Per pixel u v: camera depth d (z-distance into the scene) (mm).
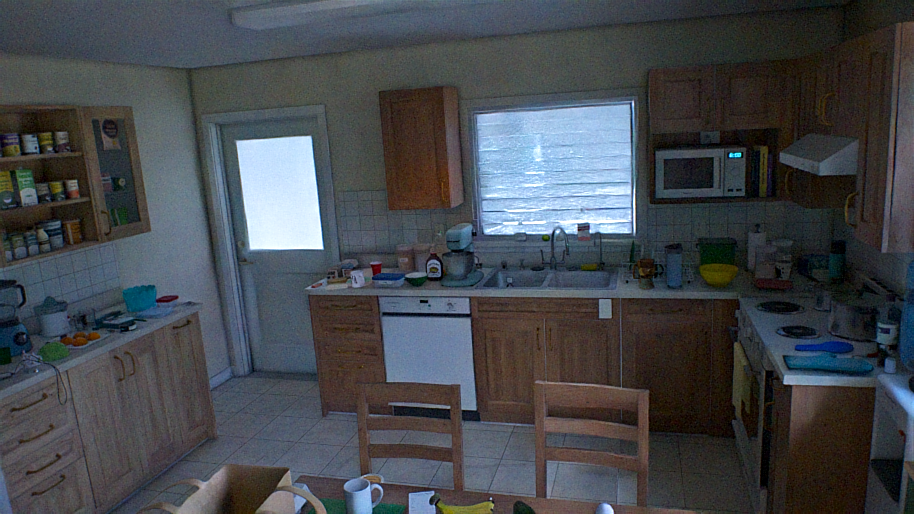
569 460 2332
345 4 2551
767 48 3696
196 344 3932
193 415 3899
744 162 3506
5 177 3030
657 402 3719
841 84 2593
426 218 4468
